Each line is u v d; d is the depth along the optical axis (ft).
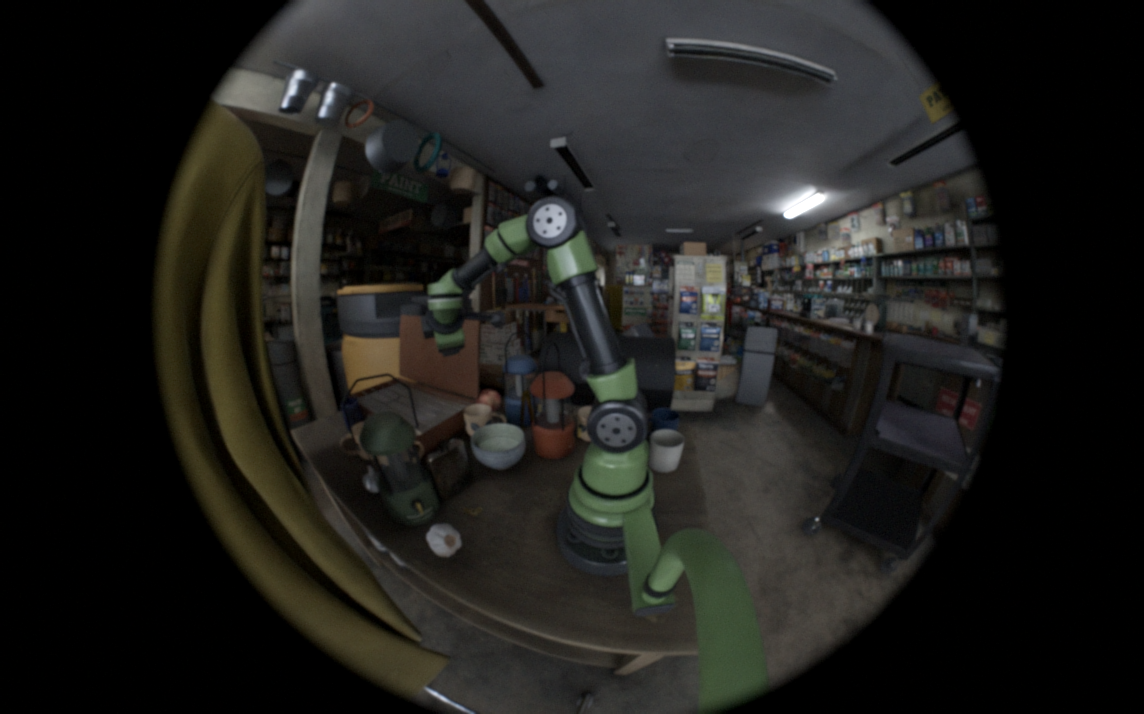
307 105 2.102
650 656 0.462
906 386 3.873
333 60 1.611
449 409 2.409
